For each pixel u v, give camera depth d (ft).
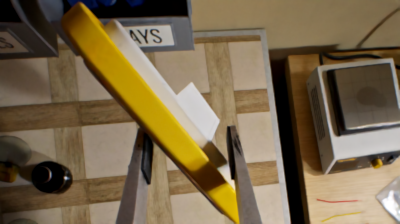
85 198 1.304
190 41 0.698
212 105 1.395
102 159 1.322
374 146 1.480
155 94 0.420
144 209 0.440
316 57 1.690
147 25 0.620
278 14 1.383
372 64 1.505
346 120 1.415
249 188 0.421
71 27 0.373
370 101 1.435
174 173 1.356
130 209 0.386
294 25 1.479
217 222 1.366
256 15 1.372
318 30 1.544
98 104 1.334
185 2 0.725
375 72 1.447
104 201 1.313
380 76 1.449
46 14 0.569
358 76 1.435
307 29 1.524
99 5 0.667
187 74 1.390
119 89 0.394
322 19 1.459
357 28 1.569
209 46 1.410
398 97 1.511
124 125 1.342
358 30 1.588
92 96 1.333
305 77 1.675
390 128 1.470
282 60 1.802
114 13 0.699
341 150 1.459
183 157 0.456
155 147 1.353
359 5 1.389
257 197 1.394
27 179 1.281
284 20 1.431
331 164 1.509
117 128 1.338
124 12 0.707
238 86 1.415
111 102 1.341
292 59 1.672
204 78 1.398
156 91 0.437
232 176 0.482
